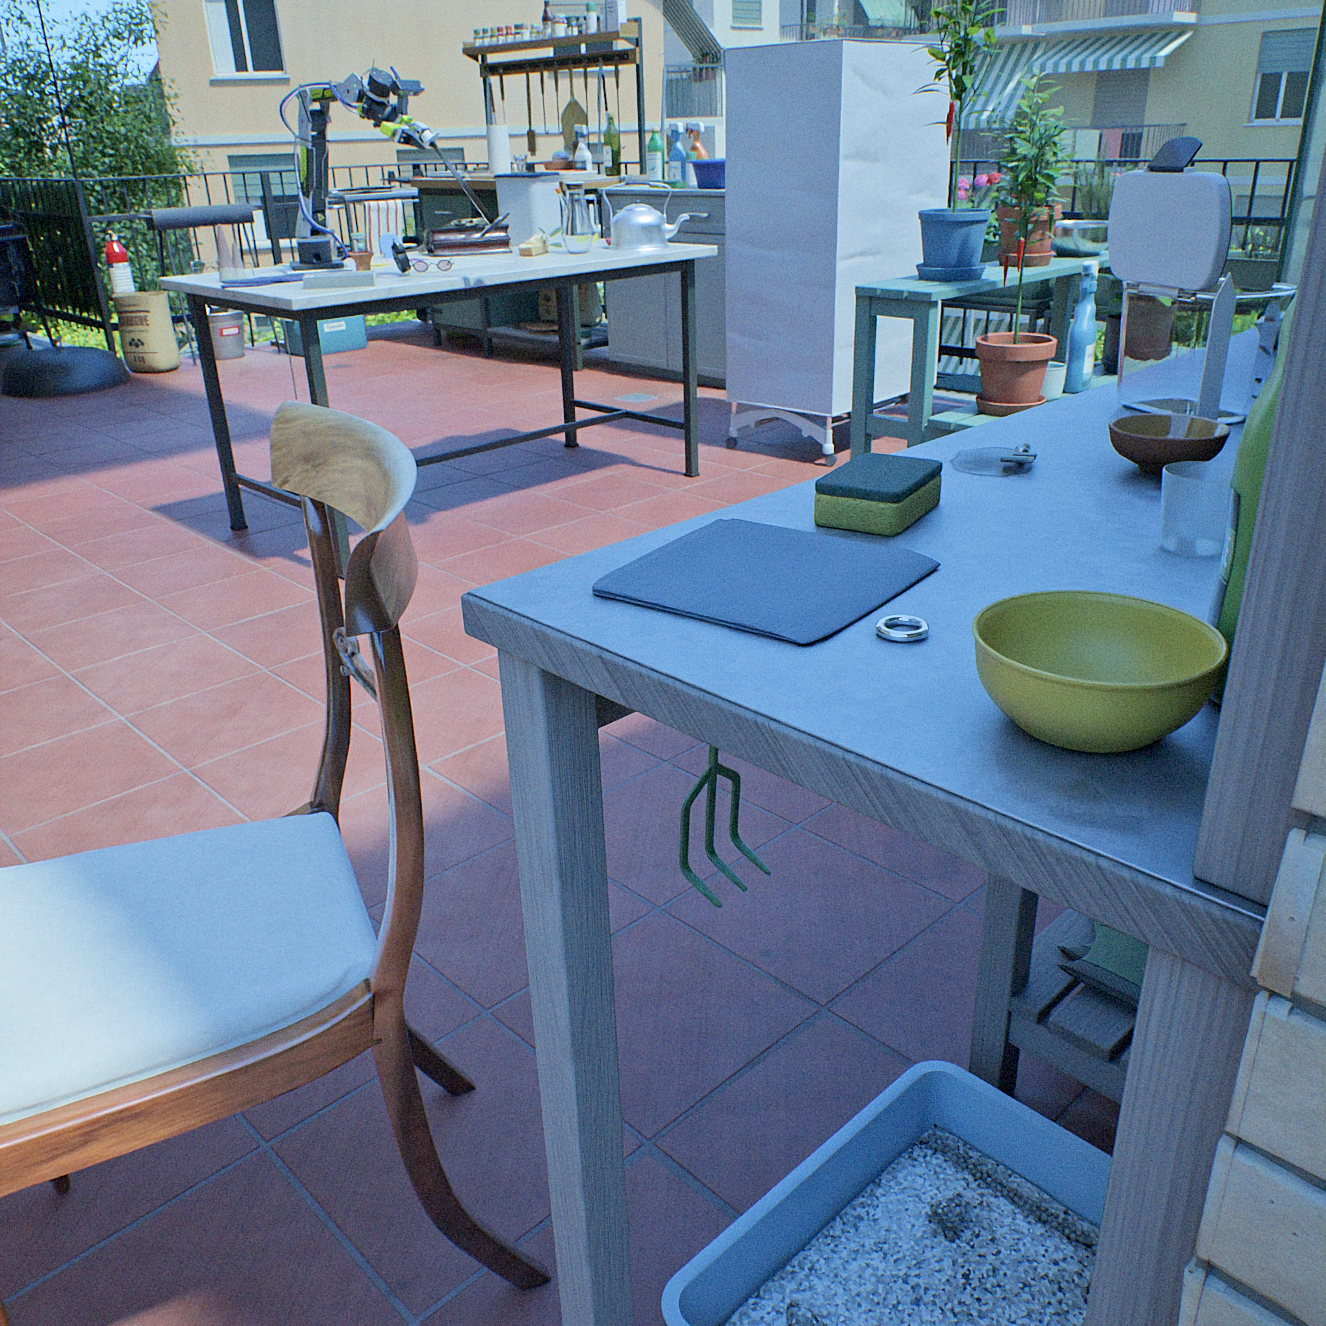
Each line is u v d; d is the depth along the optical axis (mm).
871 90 3791
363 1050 1020
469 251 3753
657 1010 1630
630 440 4624
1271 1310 431
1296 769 398
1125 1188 508
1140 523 822
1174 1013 463
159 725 2475
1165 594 700
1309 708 388
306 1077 1000
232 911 1087
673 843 2009
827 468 4164
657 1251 1280
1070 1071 1356
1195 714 513
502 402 5350
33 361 5804
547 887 794
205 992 993
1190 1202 485
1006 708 530
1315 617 378
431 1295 1239
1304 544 374
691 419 4023
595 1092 876
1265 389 525
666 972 1703
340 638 1217
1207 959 433
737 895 1868
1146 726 501
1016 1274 1192
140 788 2235
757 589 711
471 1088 1501
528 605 714
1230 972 428
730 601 694
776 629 656
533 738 748
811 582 719
